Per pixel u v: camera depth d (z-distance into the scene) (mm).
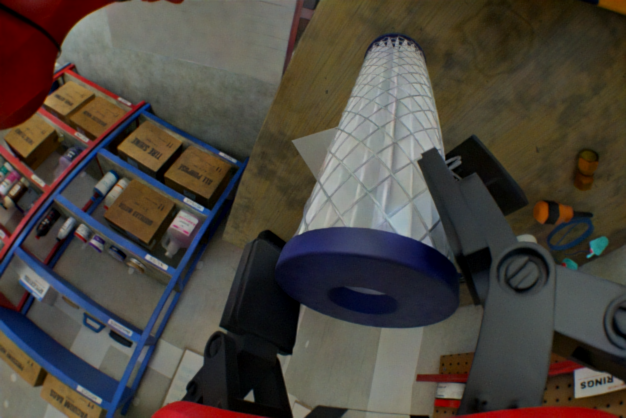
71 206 1015
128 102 1463
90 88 1377
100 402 693
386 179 79
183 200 1360
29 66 122
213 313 1541
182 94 1418
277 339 85
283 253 78
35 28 110
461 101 241
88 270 1258
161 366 1223
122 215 1186
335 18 214
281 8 328
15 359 560
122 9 352
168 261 1561
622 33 103
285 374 1453
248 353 75
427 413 520
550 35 150
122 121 1385
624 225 254
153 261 1130
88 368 929
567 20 131
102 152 1229
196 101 1440
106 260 1349
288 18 339
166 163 1509
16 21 88
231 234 647
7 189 880
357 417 727
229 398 56
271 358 81
